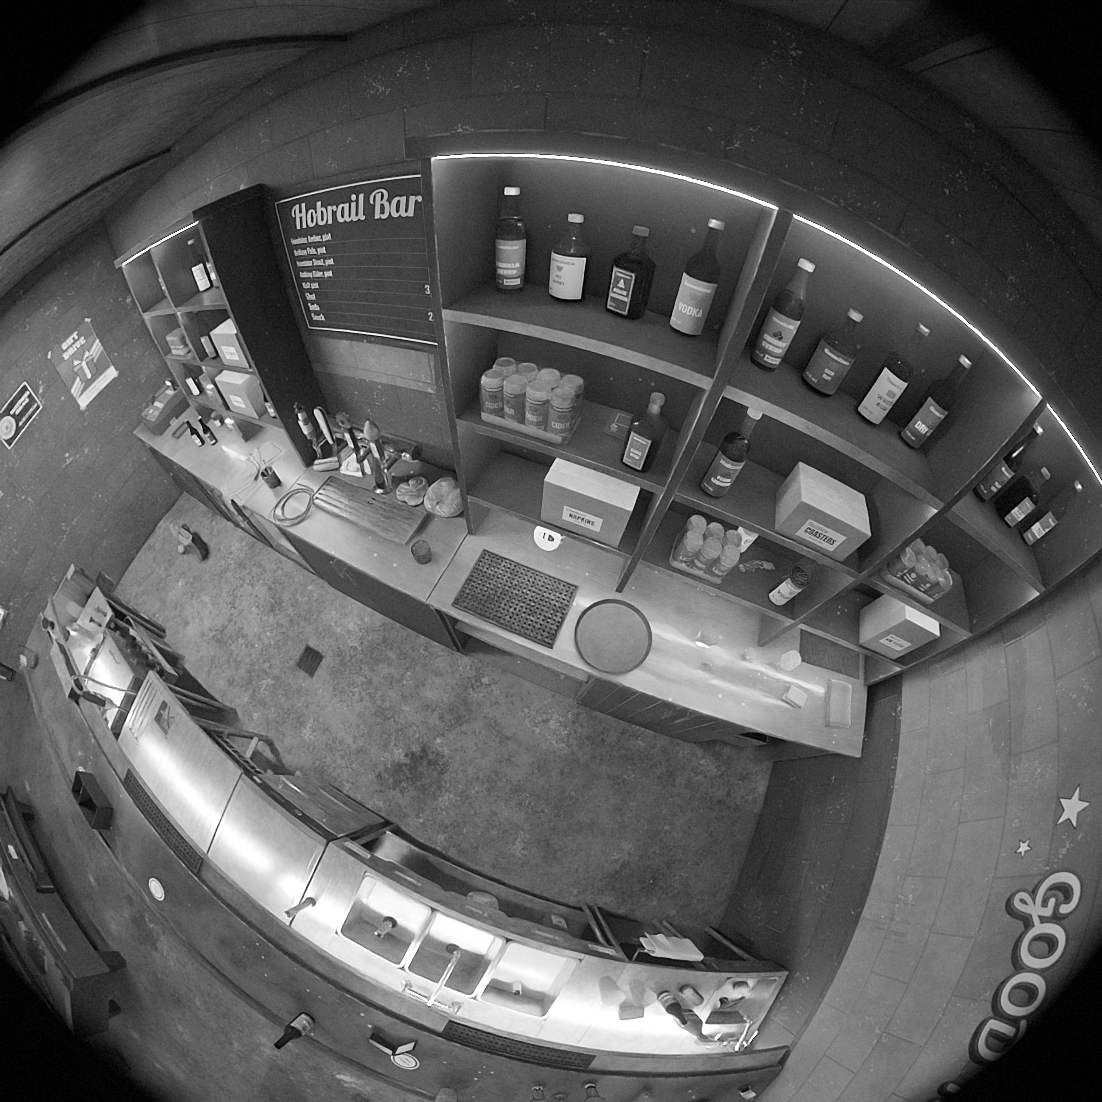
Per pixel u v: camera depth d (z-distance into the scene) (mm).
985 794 506
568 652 1375
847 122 259
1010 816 358
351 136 574
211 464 1757
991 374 415
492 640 1806
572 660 1360
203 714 1796
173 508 2634
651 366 712
